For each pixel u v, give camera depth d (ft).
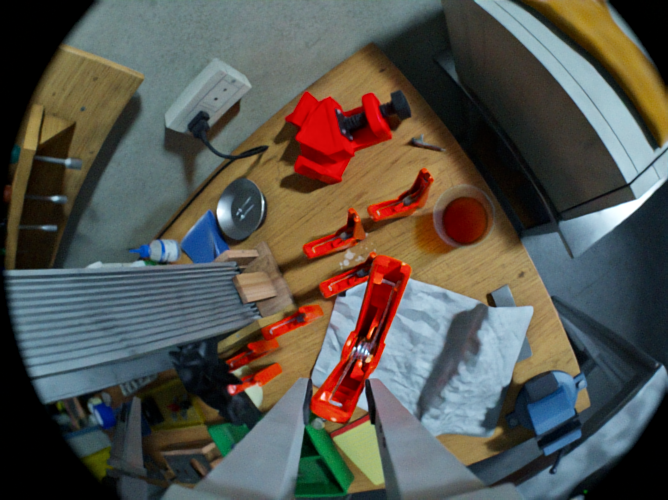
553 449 0.876
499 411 1.226
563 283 3.416
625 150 0.666
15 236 0.738
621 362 1.336
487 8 0.825
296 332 1.640
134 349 0.802
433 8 1.424
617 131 0.674
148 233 2.091
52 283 0.630
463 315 1.319
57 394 0.823
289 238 1.662
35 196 0.796
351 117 1.390
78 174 1.057
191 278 1.235
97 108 0.862
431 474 0.222
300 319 1.442
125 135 1.194
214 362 1.371
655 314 2.744
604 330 1.736
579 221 1.521
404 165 1.443
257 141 1.766
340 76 1.575
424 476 0.220
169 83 1.112
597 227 1.470
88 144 0.972
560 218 1.572
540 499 1.052
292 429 0.317
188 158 1.670
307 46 1.370
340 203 1.558
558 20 0.687
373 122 1.317
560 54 0.737
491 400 1.200
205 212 1.914
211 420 1.926
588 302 3.252
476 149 3.407
